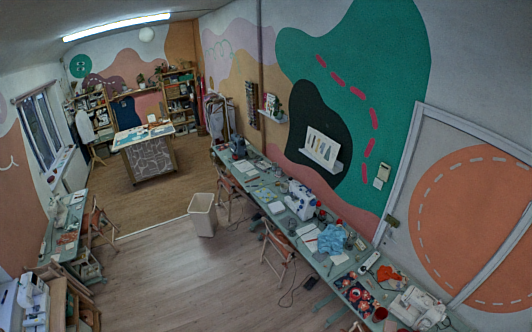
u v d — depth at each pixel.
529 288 0.662
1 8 0.492
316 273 2.466
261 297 2.227
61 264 1.749
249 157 3.358
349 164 1.983
